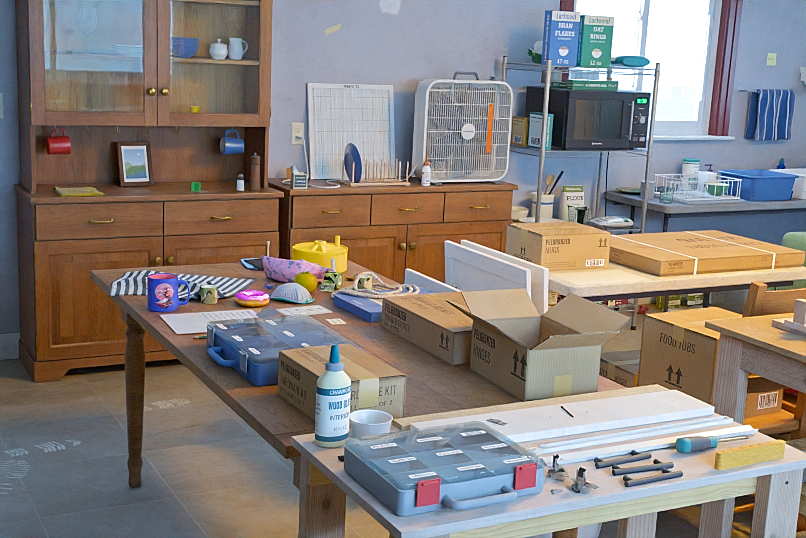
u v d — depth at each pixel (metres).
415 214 5.770
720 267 4.436
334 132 5.881
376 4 5.895
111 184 5.374
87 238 5.033
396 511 1.899
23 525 3.622
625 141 6.179
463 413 2.401
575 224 4.565
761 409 3.621
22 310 5.275
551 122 6.002
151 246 5.156
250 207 5.342
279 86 5.737
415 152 5.870
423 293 3.604
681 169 7.093
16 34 5.094
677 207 6.300
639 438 2.338
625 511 2.138
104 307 5.114
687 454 2.260
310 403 2.478
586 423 2.356
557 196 6.690
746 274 4.455
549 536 3.509
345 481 2.039
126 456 4.232
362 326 3.286
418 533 1.857
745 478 2.196
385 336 3.189
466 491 1.946
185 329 3.150
